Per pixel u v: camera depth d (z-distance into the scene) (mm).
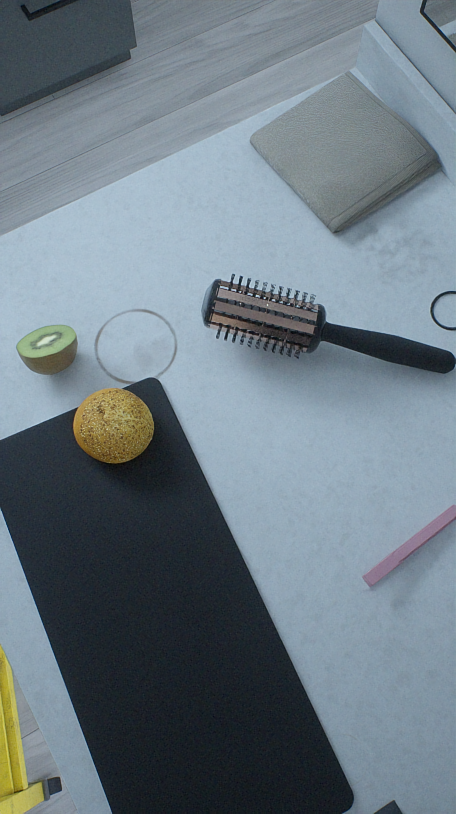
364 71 868
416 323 765
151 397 732
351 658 652
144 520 690
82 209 812
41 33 1709
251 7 2056
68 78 1937
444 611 666
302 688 639
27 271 786
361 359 751
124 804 609
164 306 771
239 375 745
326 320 766
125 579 671
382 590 672
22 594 671
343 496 702
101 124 1918
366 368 747
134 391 734
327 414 731
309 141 818
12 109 1926
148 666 646
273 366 748
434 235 801
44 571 674
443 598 670
